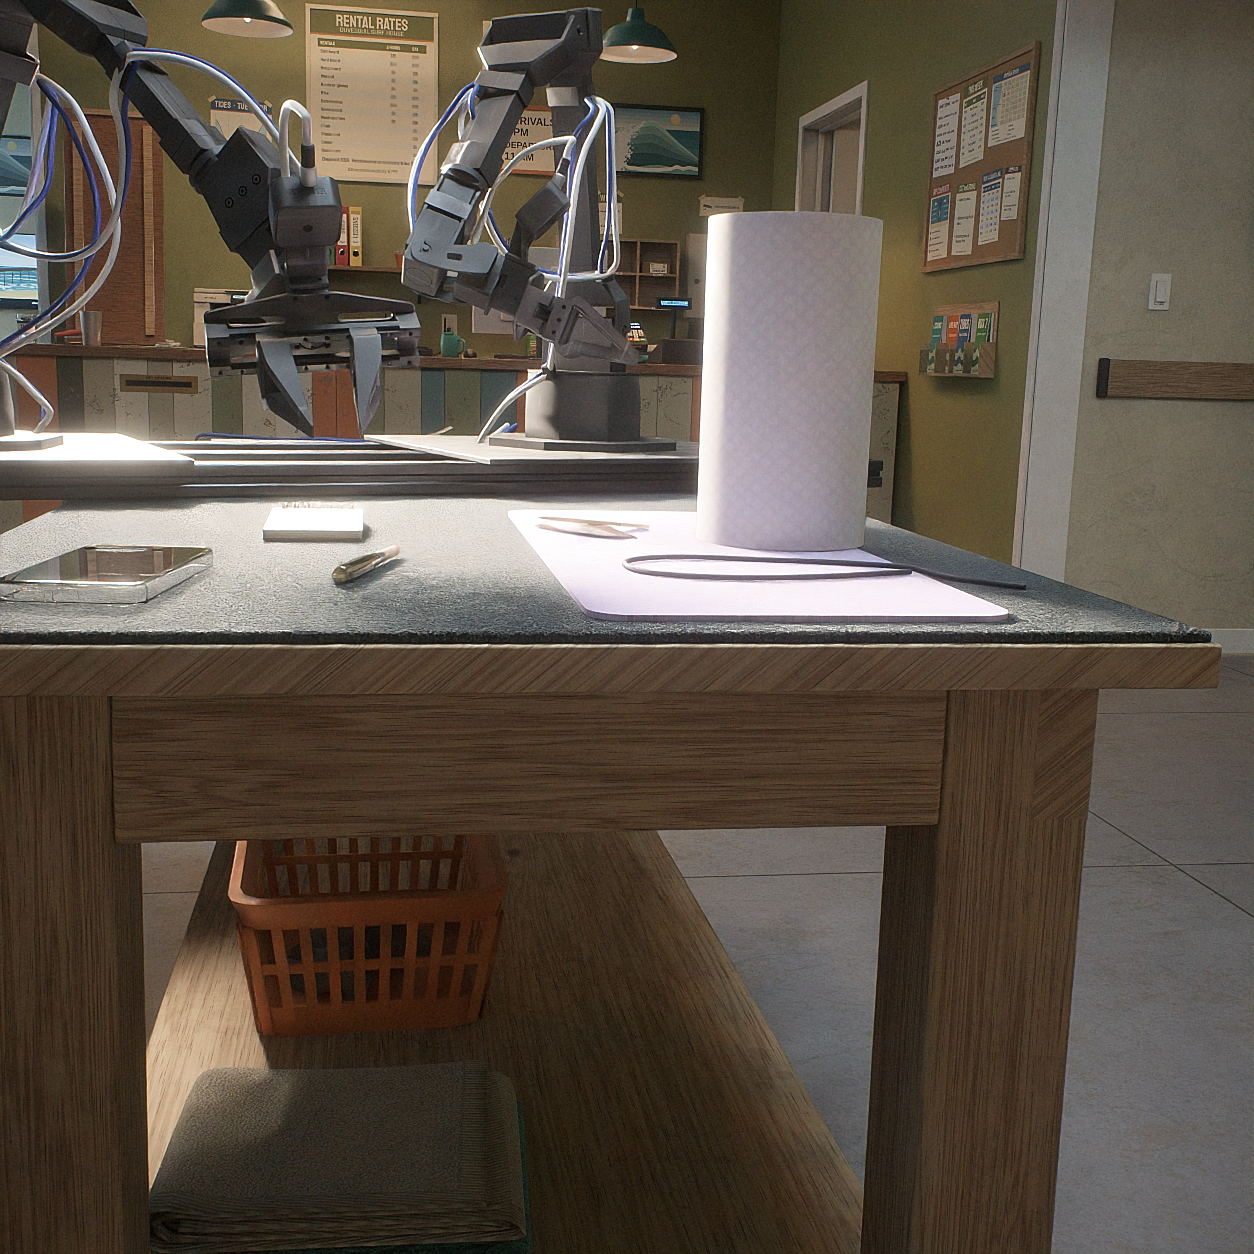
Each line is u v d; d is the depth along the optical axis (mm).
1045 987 856
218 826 761
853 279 1017
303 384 5638
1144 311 4840
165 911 2479
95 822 750
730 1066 1437
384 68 7611
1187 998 2262
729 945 2405
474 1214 1092
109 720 744
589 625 745
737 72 7910
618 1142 1292
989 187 5159
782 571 936
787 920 2521
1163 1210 1689
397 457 1534
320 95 7584
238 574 877
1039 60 4808
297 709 757
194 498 1306
